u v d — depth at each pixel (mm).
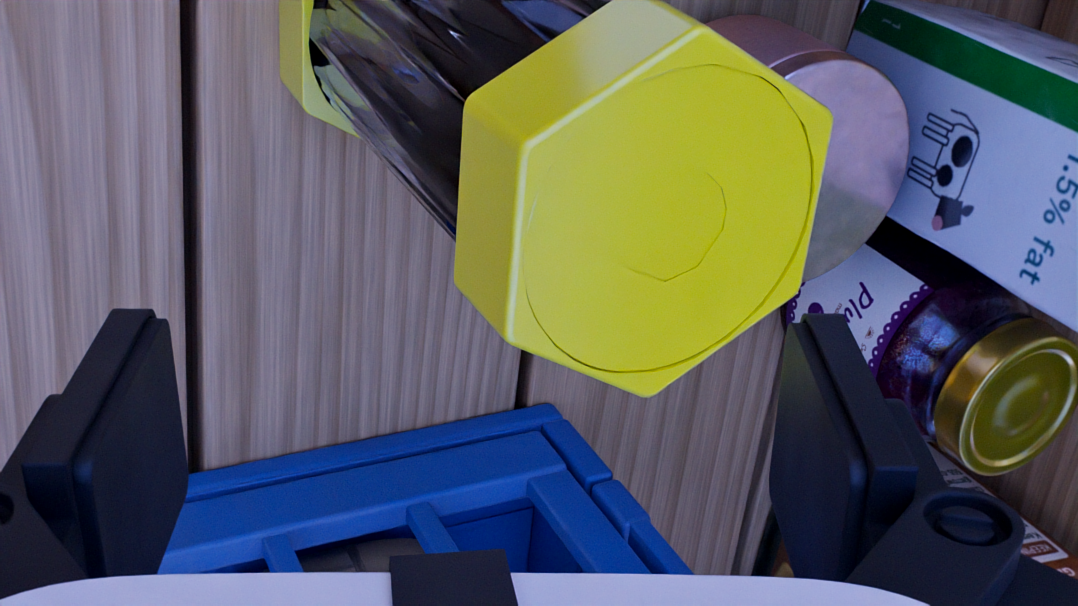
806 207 267
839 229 416
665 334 266
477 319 445
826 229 413
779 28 409
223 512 404
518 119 236
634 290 257
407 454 441
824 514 158
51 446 145
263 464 427
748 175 256
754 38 401
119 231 374
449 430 453
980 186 405
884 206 420
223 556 394
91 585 118
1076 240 373
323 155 391
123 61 352
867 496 146
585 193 241
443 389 453
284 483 420
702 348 272
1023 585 138
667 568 396
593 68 238
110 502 152
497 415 464
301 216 397
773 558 560
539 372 468
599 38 245
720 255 263
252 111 375
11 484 152
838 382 160
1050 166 382
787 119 254
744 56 242
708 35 236
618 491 429
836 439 152
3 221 358
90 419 150
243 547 396
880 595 118
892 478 144
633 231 250
